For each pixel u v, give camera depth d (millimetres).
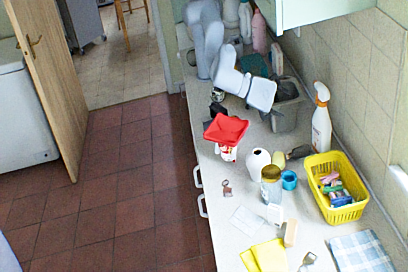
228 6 2585
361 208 1242
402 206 1165
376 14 1128
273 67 2031
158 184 2949
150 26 5288
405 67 1039
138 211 2777
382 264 1138
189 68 2245
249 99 1401
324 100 1381
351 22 1295
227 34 2593
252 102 1404
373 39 1170
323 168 1479
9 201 3098
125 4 6133
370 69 1220
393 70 1088
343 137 1531
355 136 1416
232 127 1536
